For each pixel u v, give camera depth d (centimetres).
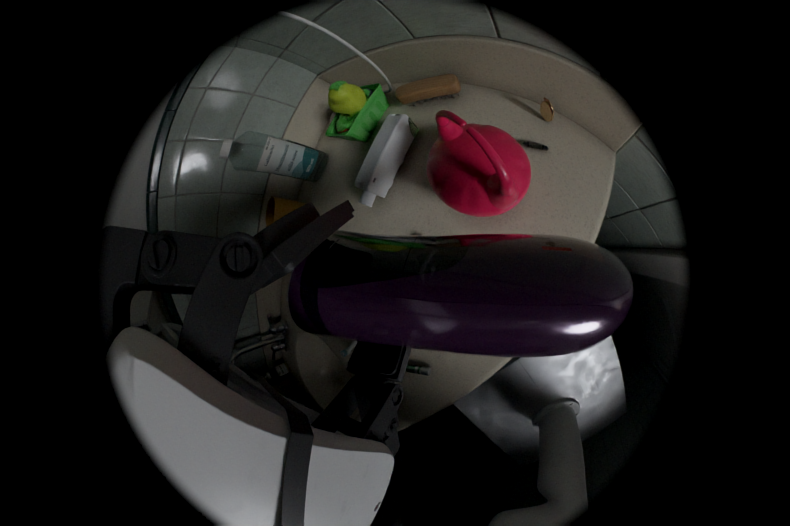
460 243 5.1
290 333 50.4
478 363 18.6
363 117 16.5
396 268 5.2
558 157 8.6
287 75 9.8
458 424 111.2
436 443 131.4
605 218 13.8
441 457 120.3
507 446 25.0
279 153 18.3
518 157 8.1
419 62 8.6
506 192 8.3
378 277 5.3
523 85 5.3
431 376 22.8
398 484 100.3
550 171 9.9
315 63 9.4
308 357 58.3
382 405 5.8
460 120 6.5
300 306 6.4
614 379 9.5
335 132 20.3
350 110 14.2
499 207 10.6
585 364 15.4
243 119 12.0
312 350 58.3
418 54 6.9
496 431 27.0
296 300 6.3
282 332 49.1
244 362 47.6
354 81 16.0
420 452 122.5
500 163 6.8
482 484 56.7
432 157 12.1
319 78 14.3
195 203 14.6
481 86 9.6
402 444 127.0
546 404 20.1
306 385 56.9
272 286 44.0
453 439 117.3
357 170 23.4
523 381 23.4
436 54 6.2
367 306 5.3
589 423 11.3
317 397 56.2
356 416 43.3
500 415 26.4
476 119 12.3
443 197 13.0
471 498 48.4
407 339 5.5
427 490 88.6
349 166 24.1
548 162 9.6
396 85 15.5
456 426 112.9
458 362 20.1
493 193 9.6
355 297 5.5
